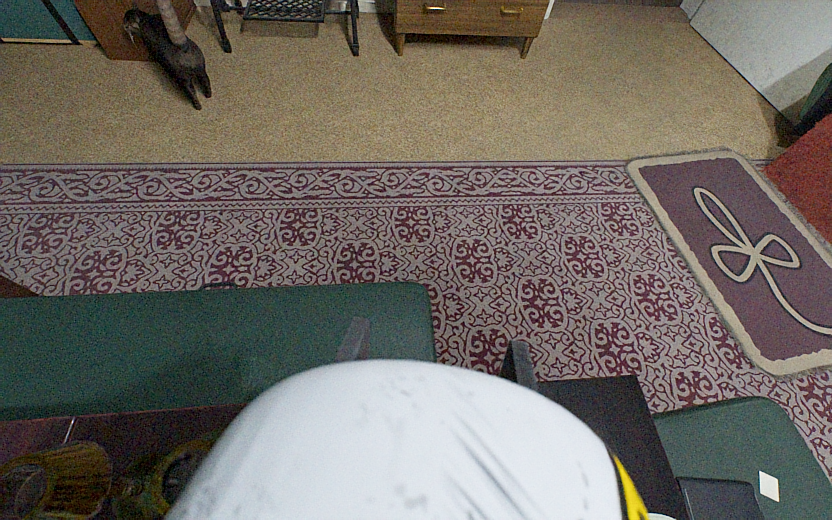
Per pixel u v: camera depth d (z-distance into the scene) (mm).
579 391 419
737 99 1799
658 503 368
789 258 1295
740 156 1561
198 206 1226
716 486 520
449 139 1496
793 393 1050
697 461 553
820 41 1578
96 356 564
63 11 1493
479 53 1835
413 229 1244
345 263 1157
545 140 1537
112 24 1471
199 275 1099
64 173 1254
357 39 1684
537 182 1401
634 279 1208
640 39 2027
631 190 1417
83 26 1546
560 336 1086
